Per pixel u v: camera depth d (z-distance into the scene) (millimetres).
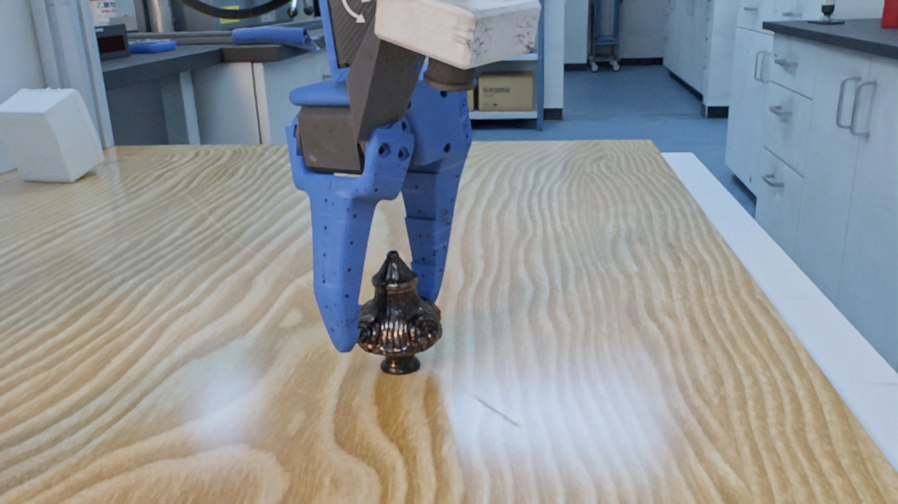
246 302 396
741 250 456
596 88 7145
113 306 397
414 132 281
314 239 287
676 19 7218
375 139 264
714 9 5207
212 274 438
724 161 4145
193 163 728
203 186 639
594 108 6022
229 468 258
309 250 473
